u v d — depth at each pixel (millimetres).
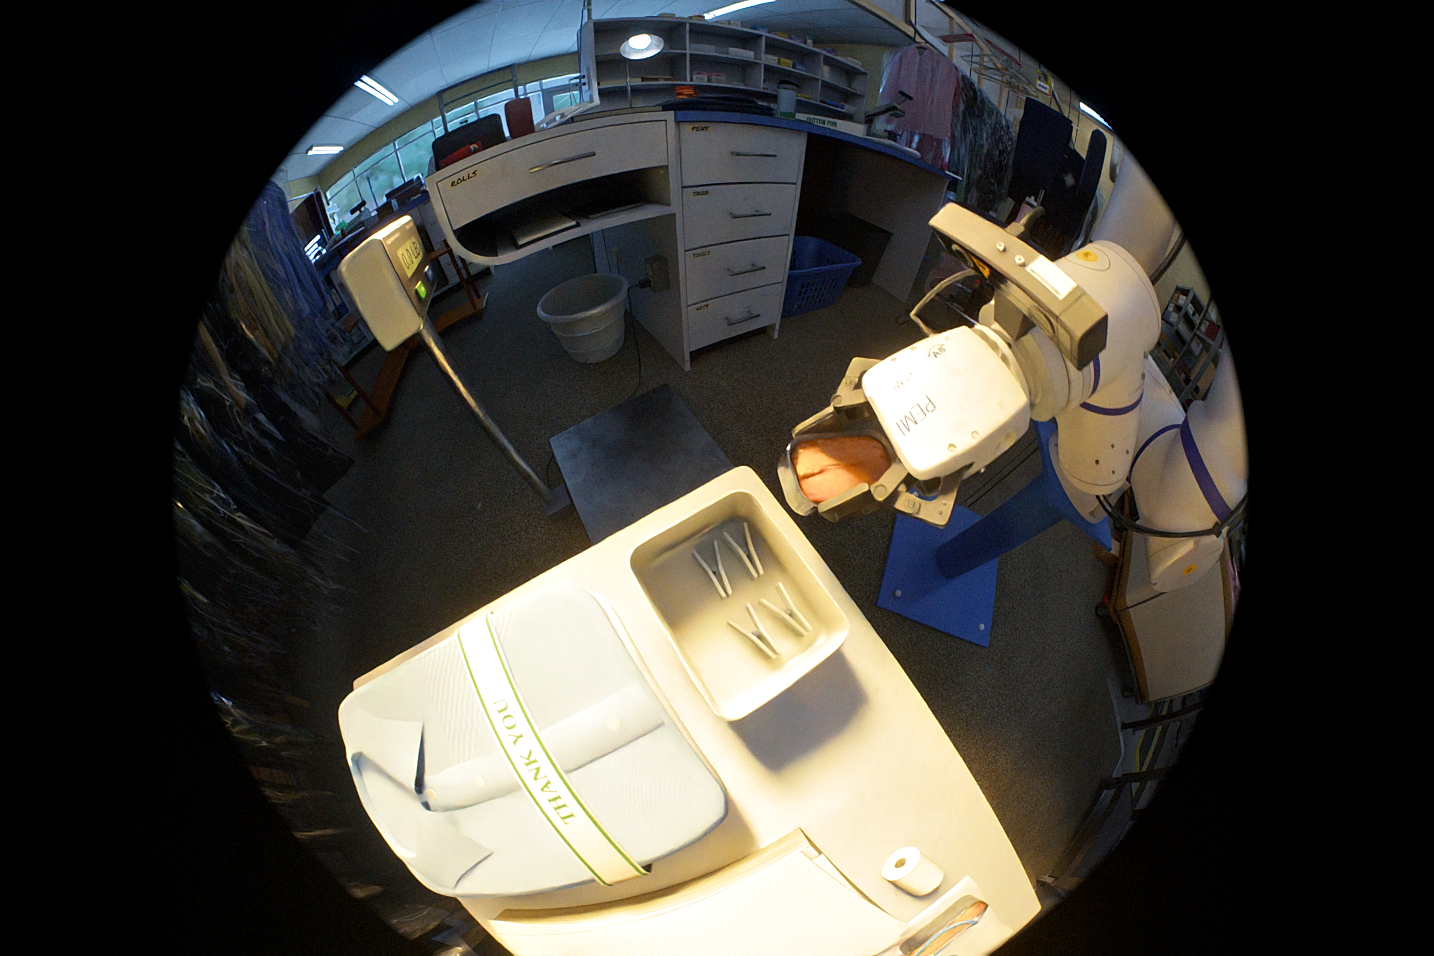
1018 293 91
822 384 1114
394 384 1112
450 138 257
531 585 260
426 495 889
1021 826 286
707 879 129
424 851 66
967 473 174
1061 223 576
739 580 262
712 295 921
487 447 983
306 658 492
